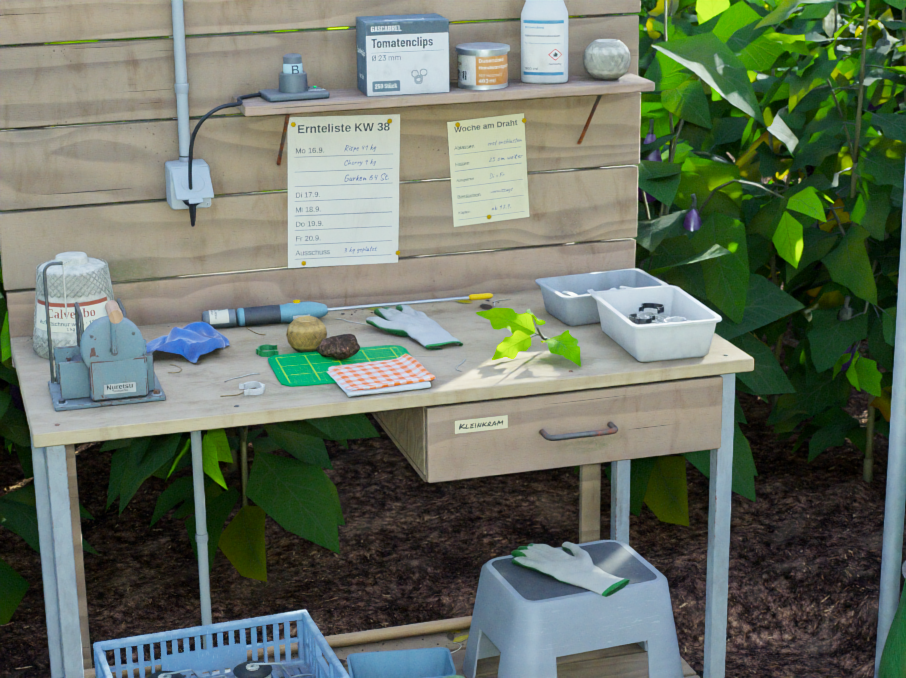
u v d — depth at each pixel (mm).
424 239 3469
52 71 3188
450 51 3383
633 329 3081
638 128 3531
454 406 2990
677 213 4061
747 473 4246
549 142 3487
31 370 3104
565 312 3303
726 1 4304
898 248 4378
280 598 4043
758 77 4715
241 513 4105
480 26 3386
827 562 4149
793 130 4718
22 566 4256
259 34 3276
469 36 3385
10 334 3296
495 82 3309
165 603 4013
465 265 3506
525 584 3305
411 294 3491
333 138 3363
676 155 4789
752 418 5137
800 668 3876
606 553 3433
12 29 3149
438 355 3157
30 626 3918
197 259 3354
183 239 3336
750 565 4159
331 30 3311
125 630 3913
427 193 3445
